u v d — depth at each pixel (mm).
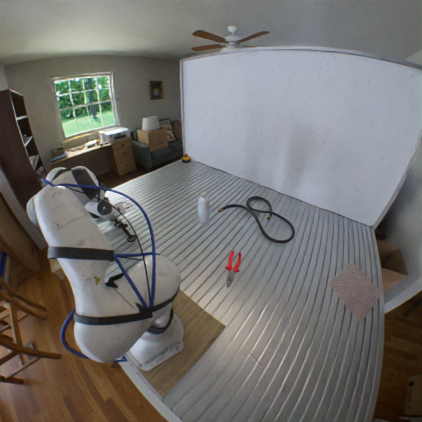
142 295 213
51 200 216
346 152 749
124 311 181
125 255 262
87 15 894
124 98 2919
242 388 211
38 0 439
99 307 165
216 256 685
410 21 384
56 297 845
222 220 904
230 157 1361
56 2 554
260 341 343
